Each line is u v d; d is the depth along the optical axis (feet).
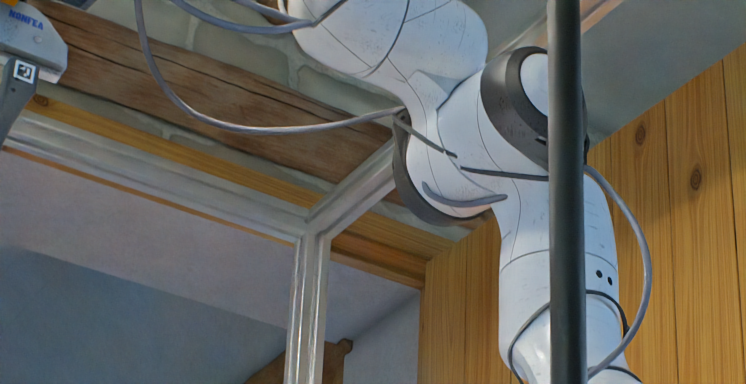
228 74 8.832
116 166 7.268
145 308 11.938
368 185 7.383
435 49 4.889
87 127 8.189
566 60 2.840
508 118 4.742
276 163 8.858
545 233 4.869
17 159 8.467
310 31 4.769
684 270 7.231
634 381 4.497
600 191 5.045
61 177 8.617
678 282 7.242
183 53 8.722
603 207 5.004
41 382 13.322
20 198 8.805
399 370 9.614
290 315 7.642
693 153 7.425
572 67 2.836
